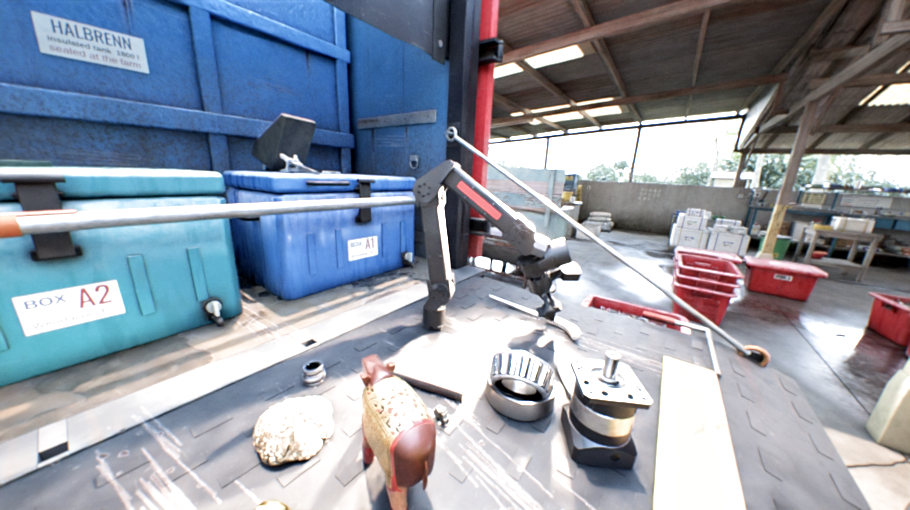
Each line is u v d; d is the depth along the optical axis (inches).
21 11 28.53
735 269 95.81
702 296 96.14
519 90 188.14
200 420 18.37
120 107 34.78
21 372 20.39
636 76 165.00
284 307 34.13
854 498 16.43
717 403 21.41
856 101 161.90
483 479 15.64
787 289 123.79
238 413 19.08
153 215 22.51
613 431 15.84
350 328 30.25
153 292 25.64
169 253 26.06
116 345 24.28
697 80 170.82
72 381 20.89
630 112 246.93
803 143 125.87
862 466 47.80
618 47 130.90
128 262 23.94
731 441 18.46
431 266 28.88
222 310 30.32
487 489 15.13
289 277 35.17
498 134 337.42
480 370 24.60
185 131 40.69
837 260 163.47
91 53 32.68
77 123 32.95
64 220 19.03
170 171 25.48
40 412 18.10
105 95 34.23
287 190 33.05
